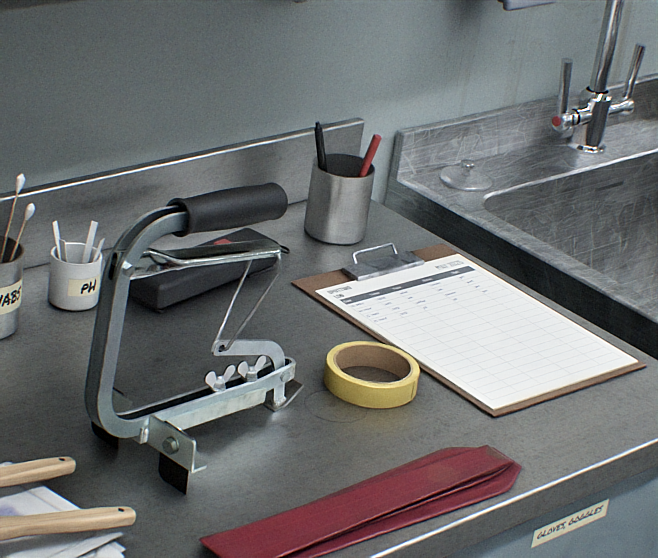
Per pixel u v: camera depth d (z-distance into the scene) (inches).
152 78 83.94
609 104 102.23
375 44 92.57
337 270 86.24
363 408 75.93
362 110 93.89
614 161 102.73
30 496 66.62
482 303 85.03
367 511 68.71
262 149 89.30
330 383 76.63
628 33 105.82
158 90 84.46
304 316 82.17
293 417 74.62
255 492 69.59
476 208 94.69
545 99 102.55
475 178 97.20
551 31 101.22
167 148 86.25
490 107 100.42
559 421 77.06
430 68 95.97
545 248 91.59
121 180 84.20
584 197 102.00
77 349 77.11
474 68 98.25
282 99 89.86
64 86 80.84
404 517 69.28
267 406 74.88
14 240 77.35
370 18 91.59
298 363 78.47
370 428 74.64
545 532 74.79
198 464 68.57
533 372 79.99
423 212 95.70
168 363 77.07
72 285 79.19
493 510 70.82
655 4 106.39
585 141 102.78
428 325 82.49
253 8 86.24
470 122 98.67
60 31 79.51
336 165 89.97
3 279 75.73
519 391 78.39
